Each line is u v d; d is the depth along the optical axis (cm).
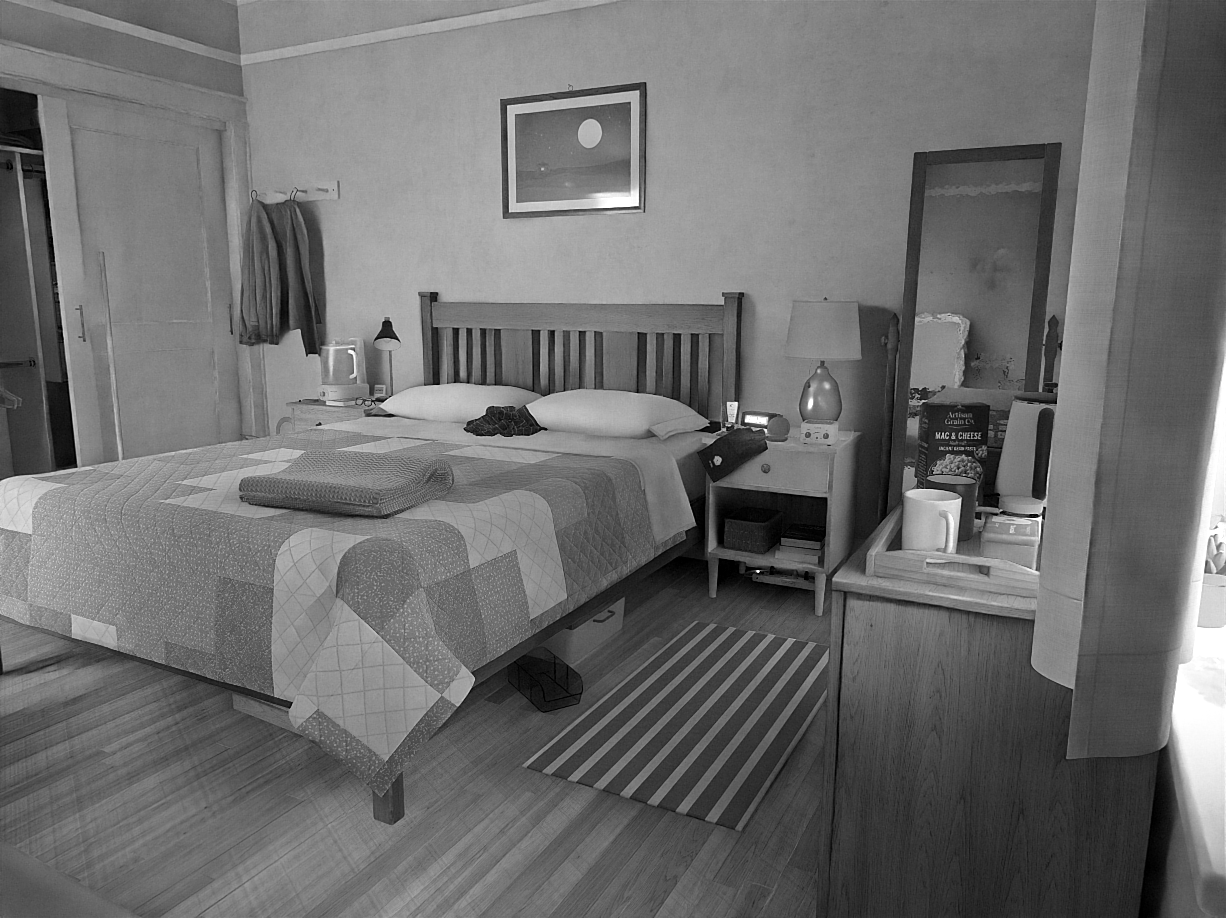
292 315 457.6
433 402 372.8
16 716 238.5
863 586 122.2
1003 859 119.9
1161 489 46.6
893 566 123.3
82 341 406.8
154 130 428.9
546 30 379.1
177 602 212.8
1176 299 45.0
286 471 238.2
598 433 338.2
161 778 208.1
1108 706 48.3
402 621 183.4
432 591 197.4
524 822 191.3
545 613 234.8
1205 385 46.1
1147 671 48.2
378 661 181.3
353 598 183.1
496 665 219.6
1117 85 52.2
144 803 197.9
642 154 365.6
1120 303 45.0
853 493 336.5
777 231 346.2
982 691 117.7
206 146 454.7
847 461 322.4
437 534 204.0
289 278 453.3
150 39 418.5
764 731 230.7
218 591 206.2
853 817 129.2
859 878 130.3
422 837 185.8
